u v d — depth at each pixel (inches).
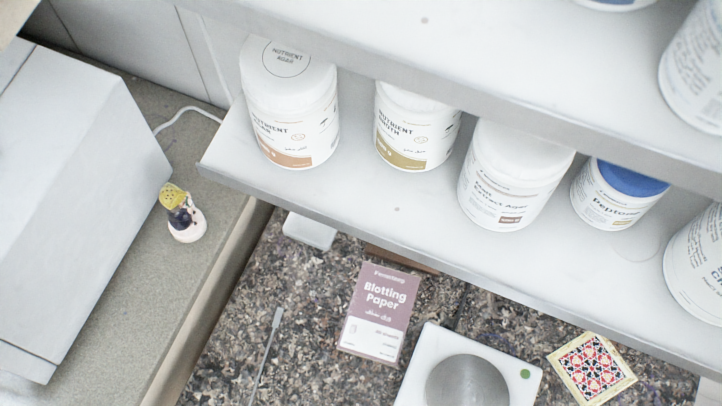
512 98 18.01
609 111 18.21
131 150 39.39
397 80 19.28
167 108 48.06
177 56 44.15
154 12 40.50
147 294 43.10
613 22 19.26
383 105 28.35
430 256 30.44
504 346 45.80
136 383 41.09
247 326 46.31
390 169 32.39
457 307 46.77
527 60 18.81
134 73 49.09
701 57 16.39
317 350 45.70
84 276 39.72
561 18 19.32
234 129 33.19
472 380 42.08
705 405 61.99
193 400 44.54
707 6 15.96
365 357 45.47
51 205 34.05
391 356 45.12
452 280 47.48
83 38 47.46
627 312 29.84
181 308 42.76
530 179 26.24
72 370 41.39
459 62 18.80
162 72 47.09
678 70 17.35
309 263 47.95
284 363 45.39
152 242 44.38
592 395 44.33
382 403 44.44
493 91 18.09
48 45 49.97
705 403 61.53
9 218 32.75
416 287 46.85
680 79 17.36
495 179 26.90
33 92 35.30
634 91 18.44
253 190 32.10
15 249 32.67
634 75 18.62
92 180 36.70
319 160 31.94
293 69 27.15
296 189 32.01
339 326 46.29
